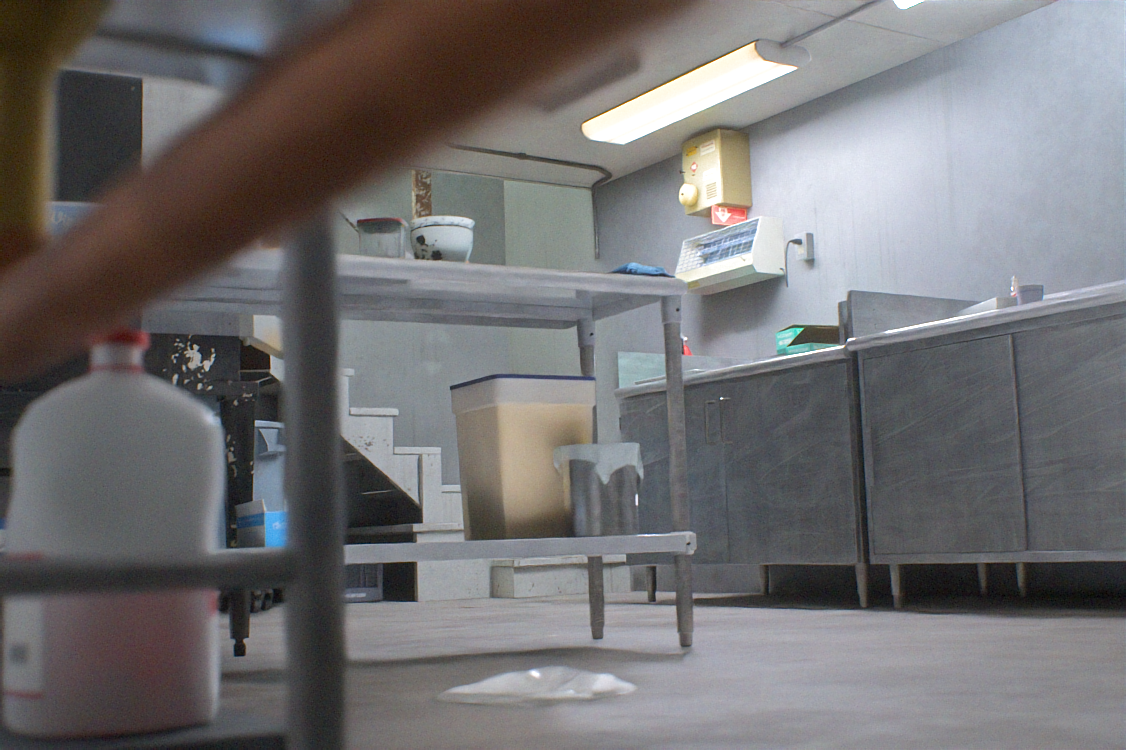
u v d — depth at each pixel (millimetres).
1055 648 2965
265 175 343
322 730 911
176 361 3558
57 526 1037
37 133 674
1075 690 2205
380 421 6828
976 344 4410
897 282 5737
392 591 7737
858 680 2488
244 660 3445
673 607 5367
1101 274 4920
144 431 1063
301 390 937
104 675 1028
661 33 239
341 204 350
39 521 1040
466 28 256
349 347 7774
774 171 6396
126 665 1035
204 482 1094
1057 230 5083
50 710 1022
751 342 6489
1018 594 5170
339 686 923
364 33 284
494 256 8349
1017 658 2778
